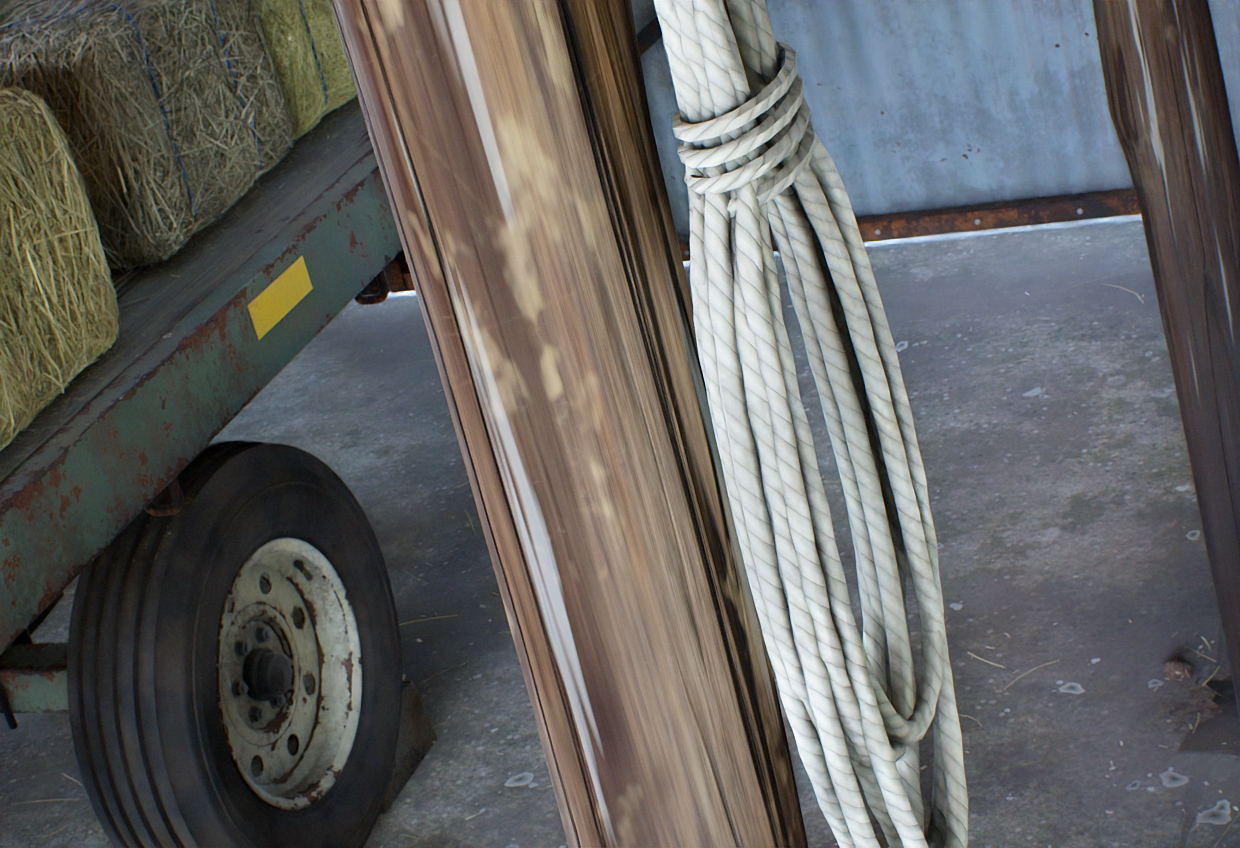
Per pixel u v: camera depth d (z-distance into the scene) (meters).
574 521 1.111
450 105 1.026
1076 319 4.481
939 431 4.205
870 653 1.205
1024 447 4.061
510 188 1.042
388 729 3.486
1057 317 4.512
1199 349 2.875
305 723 3.409
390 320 5.477
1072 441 4.033
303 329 3.161
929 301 4.746
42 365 2.765
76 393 2.838
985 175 4.970
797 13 4.946
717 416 1.038
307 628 3.433
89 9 3.121
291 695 3.378
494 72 1.019
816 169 1.102
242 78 3.395
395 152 1.053
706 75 1.009
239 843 3.109
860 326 1.138
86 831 3.711
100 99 3.074
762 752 1.191
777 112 1.028
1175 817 3.005
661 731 1.157
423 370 5.135
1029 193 4.961
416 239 1.073
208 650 3.081
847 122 5.035
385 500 4.568
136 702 3.014
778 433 1.030
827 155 1.099
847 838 1.148
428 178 1.045
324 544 3.382
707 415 1.129
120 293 3.154
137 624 3.028
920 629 3.607
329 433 4.952
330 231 3.241
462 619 4.037
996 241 4.941
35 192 2.776
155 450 2.833
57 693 3.429
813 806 3.255
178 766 3.024
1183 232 2.812
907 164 5.014
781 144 1.029
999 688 3.398
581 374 1.079
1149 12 2.697
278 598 3.368
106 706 3.023
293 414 5.104
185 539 3.081
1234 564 2.998
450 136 1.033
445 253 1.063
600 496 1.105
